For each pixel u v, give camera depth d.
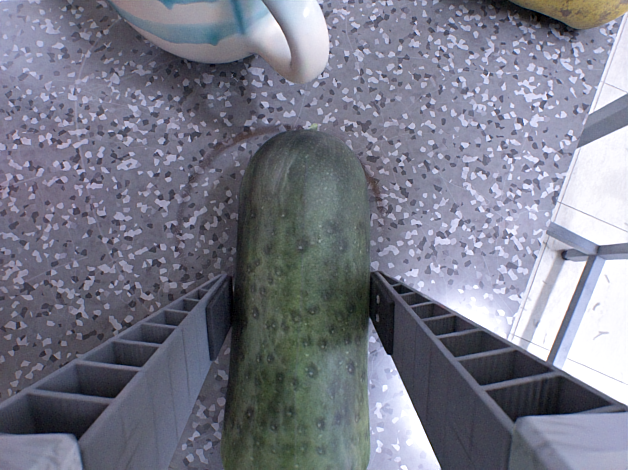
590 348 1.044
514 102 0.174
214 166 0.165
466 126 0.172
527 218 0.168
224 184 0.164
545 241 1.074
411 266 0.163
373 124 0.170
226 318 0.124
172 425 0.077
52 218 0.160
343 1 0.176
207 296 0.108
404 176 0.168
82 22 0.170
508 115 0.173
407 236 0.165
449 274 0.164
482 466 0.055
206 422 0.153
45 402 0.058
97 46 0.169
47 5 0.170
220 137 0.167
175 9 0.116
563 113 0.174
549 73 0.176
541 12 0.169
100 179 0.162
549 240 1.075
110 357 0.077
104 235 0.160
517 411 0.060
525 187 0.169
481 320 0.162
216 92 0.169
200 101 0.168
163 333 0.086
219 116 0.168
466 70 0.175
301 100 0.170
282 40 0.133
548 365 0.065
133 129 0.165
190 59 0.149
